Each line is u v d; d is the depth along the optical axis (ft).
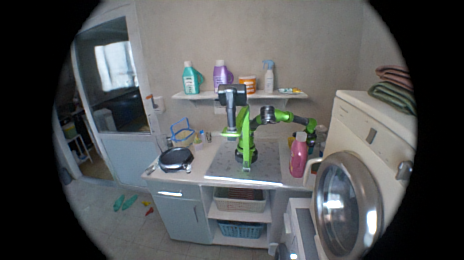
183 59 4.113
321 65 3.764
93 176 7.548
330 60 3.684
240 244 4.311
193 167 3.607
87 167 8.230
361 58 3.457
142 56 4.168
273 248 4.187
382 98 1.311
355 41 3.410
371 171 1.184
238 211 3.928
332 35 3.443
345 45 3.487
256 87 4.197
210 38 3.823
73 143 8.747
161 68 4.281
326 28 3.401
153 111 4.657
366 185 1.077
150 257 4.228
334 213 1.823
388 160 0.957
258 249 4.482
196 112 4.718
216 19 3.623
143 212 5.736
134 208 5.887
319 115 4.300
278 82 4.074
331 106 4.152
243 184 3.084
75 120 8.902
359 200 1.069
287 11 3.370
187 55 4.059
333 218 1.802
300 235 2.248
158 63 4.230
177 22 3.737
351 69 3.692
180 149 3.993
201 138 4.513
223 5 3.474
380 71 1.383
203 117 4.759
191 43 3.921
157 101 4.496
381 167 1.039
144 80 4.458
